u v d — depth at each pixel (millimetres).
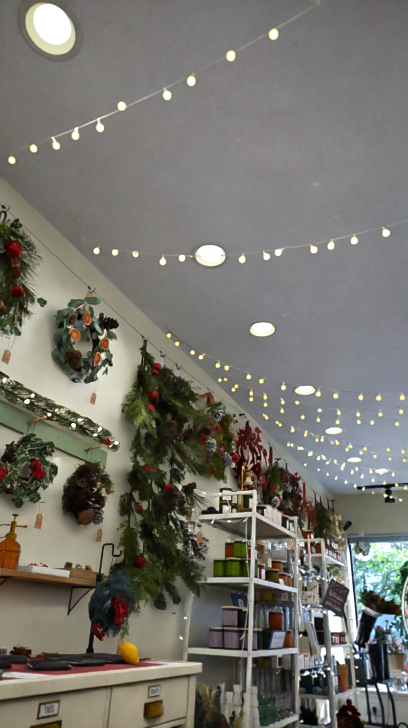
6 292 1869
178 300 2702
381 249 2285
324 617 3751
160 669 1458
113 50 1530
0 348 1823
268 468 4339
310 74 1575
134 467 2354
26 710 1038
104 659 1508
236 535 3209
